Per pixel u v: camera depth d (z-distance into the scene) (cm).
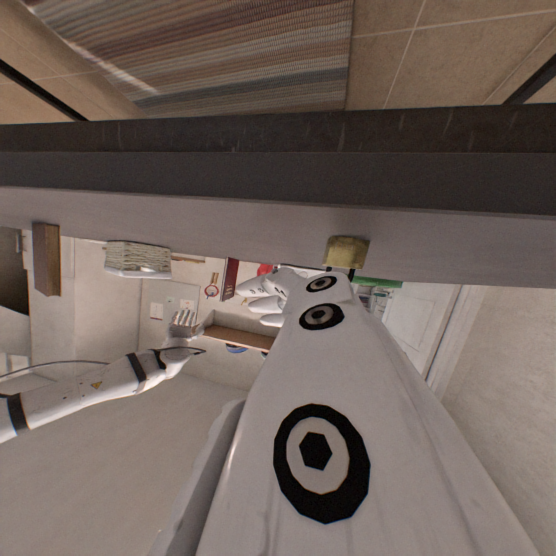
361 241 14.6
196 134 10.8
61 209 18.8
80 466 91.6
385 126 8.8
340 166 8.5
